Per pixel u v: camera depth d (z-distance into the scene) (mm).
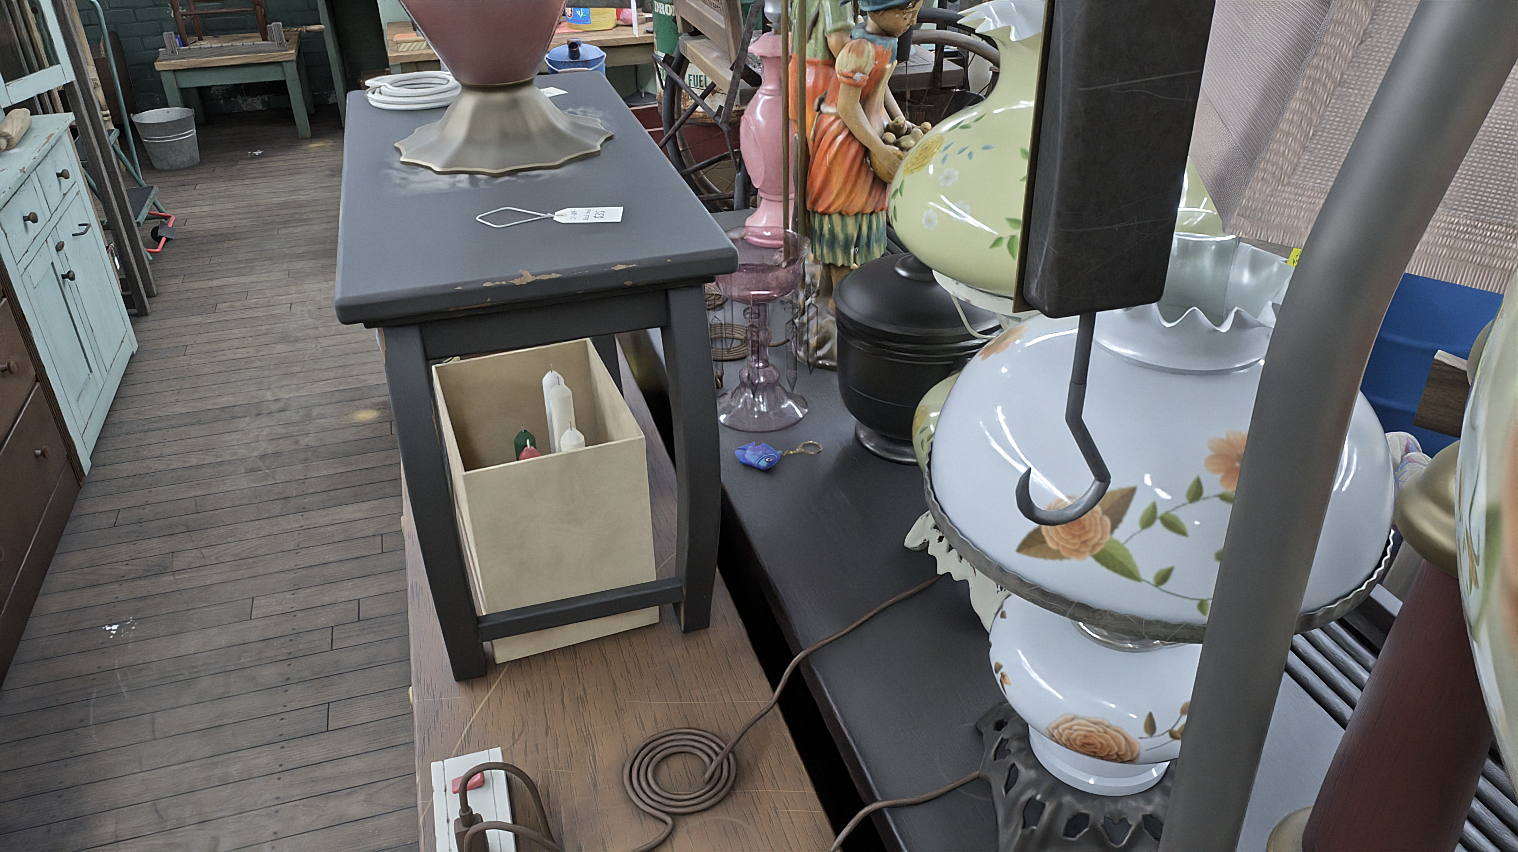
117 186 4001
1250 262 620
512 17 892
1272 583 71
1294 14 352
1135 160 339
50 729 2323
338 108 6517
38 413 2881
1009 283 768
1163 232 355
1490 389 92
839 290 1151
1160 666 680
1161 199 349
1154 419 562
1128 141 335
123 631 2584
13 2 3583
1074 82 323
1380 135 58
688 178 2452
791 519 1099
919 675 910
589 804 851
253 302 4166
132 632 2581
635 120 1061
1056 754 745
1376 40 313
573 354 1090
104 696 2404
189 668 2475
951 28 7739
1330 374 64
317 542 2871
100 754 2262
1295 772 818
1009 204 754
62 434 3016
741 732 895
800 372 1362
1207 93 416
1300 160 328
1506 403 87
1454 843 535
